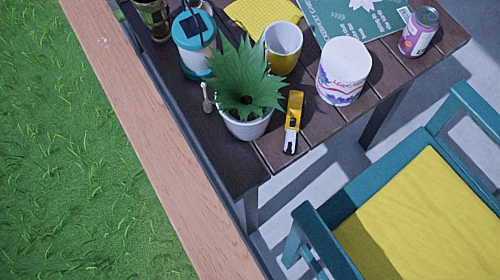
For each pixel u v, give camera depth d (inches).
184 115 37.79
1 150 65.60
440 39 41.54
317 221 36.62
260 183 35.39
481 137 67.69
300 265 59.04
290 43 39.13
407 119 69.05
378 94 38.86
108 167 63.88
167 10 38.18
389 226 43.13
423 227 43.08
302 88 39.05
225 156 36.09
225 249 25.93
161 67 40.00
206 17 35.61
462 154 66.41
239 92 34.14
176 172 28.09
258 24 42.02
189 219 26.73
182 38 34.66
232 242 26.12
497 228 43.06
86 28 33.26
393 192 44.83
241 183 35.05
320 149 66.68
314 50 40.91
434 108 69.95
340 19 42.23
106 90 30.81
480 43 75.75
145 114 29.96
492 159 66.06
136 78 31.26
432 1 43.65
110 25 33.39
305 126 37.36
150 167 28.23
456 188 44.91
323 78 36.35
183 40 34.57
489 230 42.92
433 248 42.11
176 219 26.72
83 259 57.59
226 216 26.82
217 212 26.93
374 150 66.64
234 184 35.01
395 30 41.69
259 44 32.60
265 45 36.09
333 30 41.62
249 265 25.53
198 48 34.71
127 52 32.28
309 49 40.96
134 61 31.92
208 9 40.98
